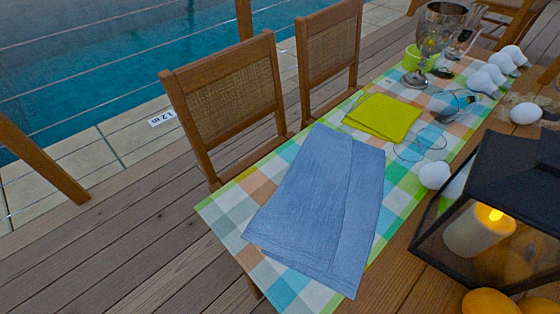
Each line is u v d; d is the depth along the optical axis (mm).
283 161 619
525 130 677
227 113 863
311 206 528
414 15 3112
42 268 1186
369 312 407
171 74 677
